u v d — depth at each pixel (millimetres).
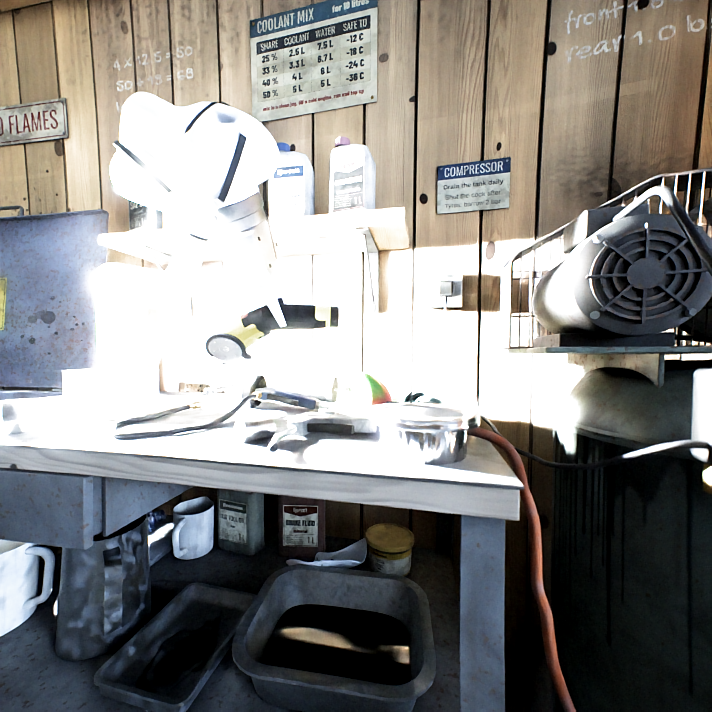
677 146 766
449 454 365
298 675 458
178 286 718
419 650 517
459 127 863
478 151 854
